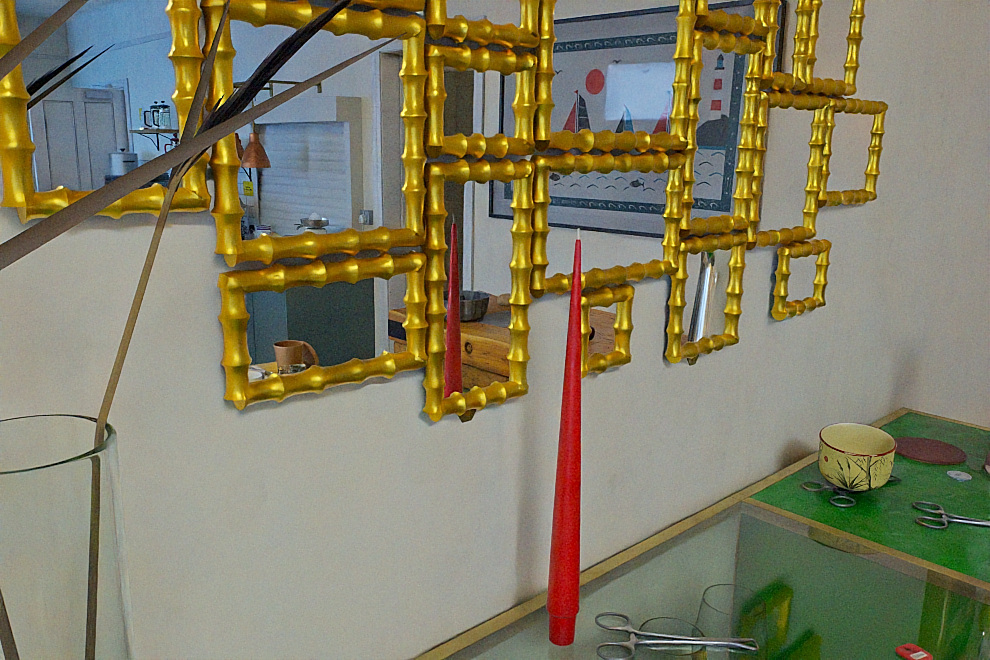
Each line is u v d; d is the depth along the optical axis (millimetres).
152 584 525
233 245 498
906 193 1240
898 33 1124
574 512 656
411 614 686
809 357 1113
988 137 1444
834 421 1208
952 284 1451
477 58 603
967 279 1502
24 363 451
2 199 430
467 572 724
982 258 1539
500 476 732
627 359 791
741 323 973
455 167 607
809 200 1007
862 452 1023
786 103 916
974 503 968
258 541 573
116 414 490
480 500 719
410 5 557
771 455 1088
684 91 782
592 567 808
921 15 1165
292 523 589
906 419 1260
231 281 499
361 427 616
